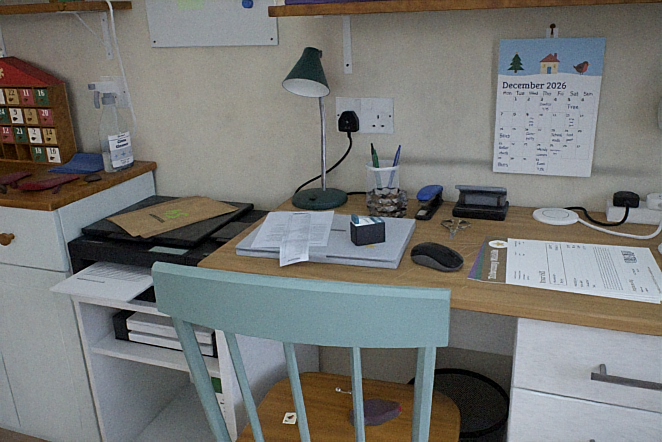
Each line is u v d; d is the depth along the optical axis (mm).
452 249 1077
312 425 1129
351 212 1378
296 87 1369
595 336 916
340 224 1240
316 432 1110
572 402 967
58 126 1694
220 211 1519
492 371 1566
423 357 729
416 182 1467
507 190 1394
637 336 893
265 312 730
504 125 1334
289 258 1100
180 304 789
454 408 1160
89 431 1619
